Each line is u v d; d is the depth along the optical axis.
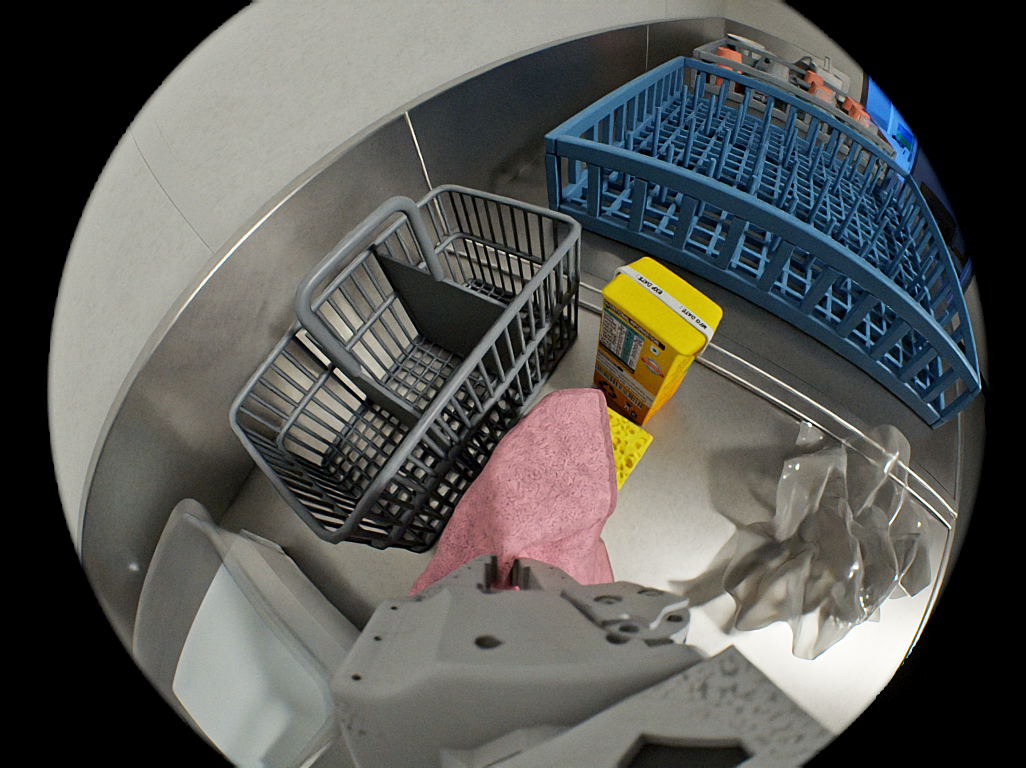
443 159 0.300
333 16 0.139
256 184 0.187
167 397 0.175
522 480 0.145
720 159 0.335
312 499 0.170
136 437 0.156
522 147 0.386
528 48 0.314
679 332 0.167
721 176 0.365
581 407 0.176
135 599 0.155
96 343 0.119
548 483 0.146
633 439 0.171
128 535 0.154
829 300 0.270
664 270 0.185
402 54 0.211
